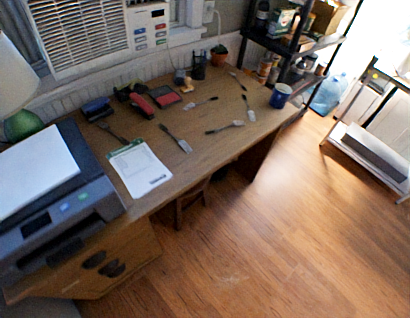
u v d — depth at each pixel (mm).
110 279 900
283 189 1583
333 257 1288
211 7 950
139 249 850
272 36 1125
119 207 560
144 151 748
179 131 824
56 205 452
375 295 1135
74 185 482
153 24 722
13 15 534
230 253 1266
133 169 699
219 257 1246
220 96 985
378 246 1346
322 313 1071
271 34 1123
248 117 913
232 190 1538
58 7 481
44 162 499
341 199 1572
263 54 1576
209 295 1109
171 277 1149
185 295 1098
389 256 1301
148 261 1087
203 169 728
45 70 687
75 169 498
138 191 653
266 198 1523
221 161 756
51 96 746
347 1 1741
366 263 1267
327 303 1107
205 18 1000
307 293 1143
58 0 476
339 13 1209
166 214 1380
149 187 665
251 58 1509
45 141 540
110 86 922
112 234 564
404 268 1247
